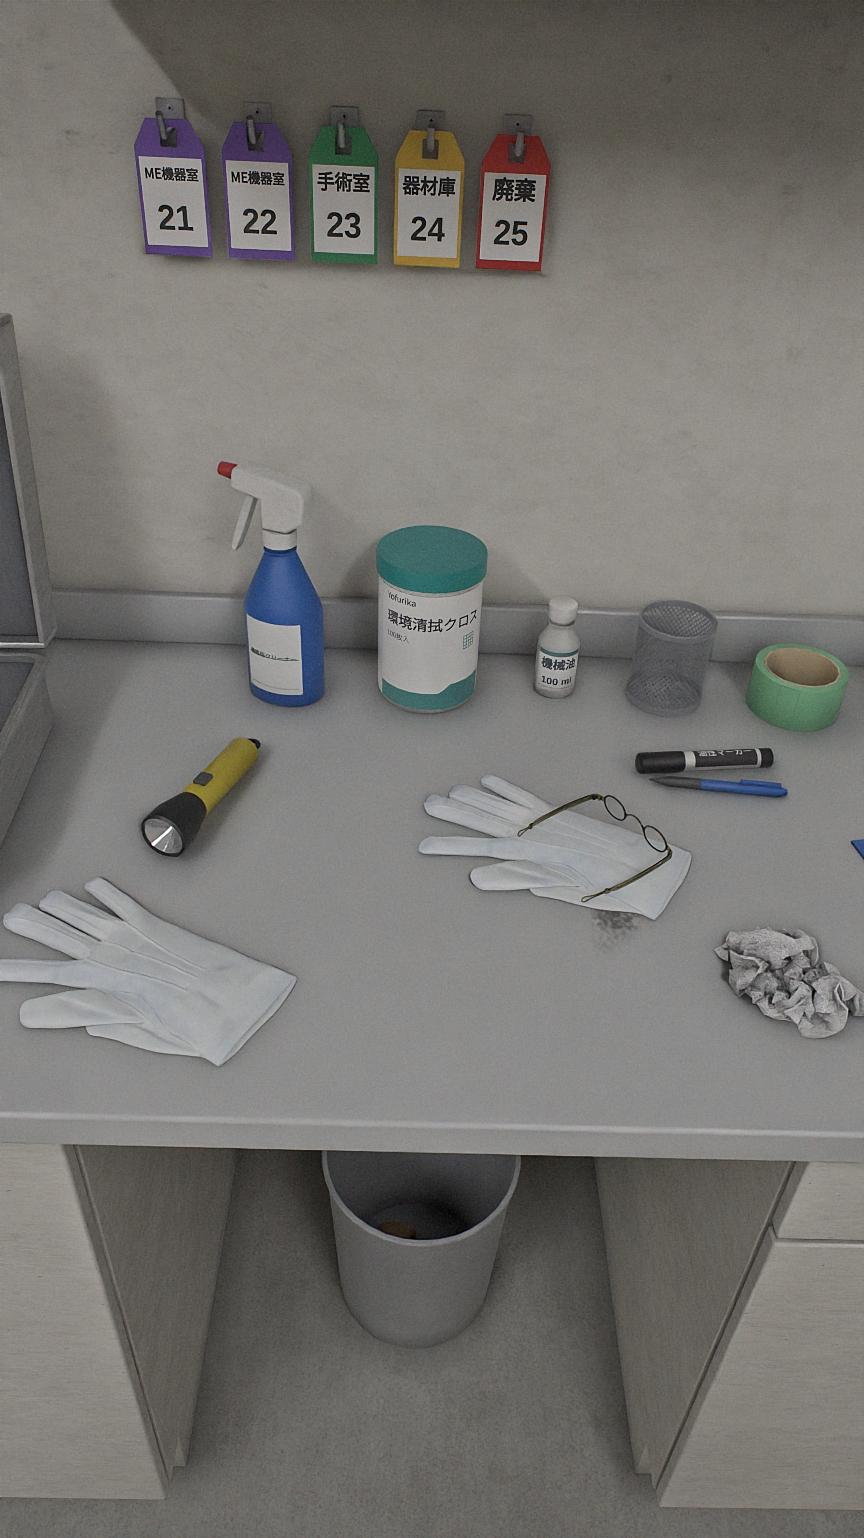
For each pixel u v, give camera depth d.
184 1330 1.272
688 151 0.948
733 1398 1.046
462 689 1.133
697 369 1.063
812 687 1.117
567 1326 1.476
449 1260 1.292
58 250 0.997
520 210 0.956
